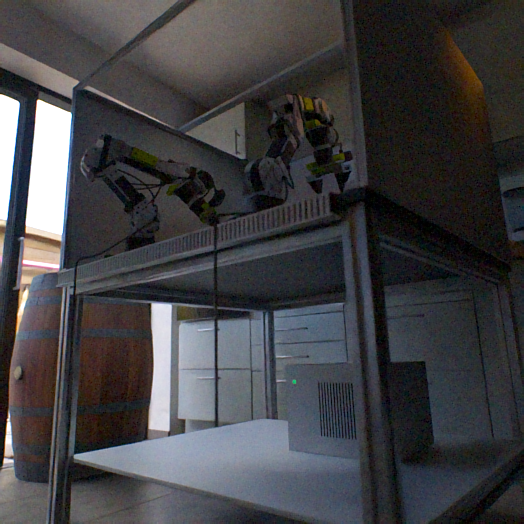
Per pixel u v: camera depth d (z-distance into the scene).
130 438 2.131
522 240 2.083
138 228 1.398
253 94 1.687
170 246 1.033
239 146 2.841
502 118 2.149
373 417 0.692
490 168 1.520
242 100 1.724
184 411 2.755
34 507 1.622
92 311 2.109
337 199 0.786
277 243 0.874
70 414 1.341
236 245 0.964
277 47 2.944
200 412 2.672
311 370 1.336
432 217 0.971
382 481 0.667
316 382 1.318
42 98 2.807
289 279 1.537
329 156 1.441
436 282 1.624
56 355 2.011
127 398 2.115
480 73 2.249
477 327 1.824
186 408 2.749
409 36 1.074
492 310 1.797
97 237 1.574
